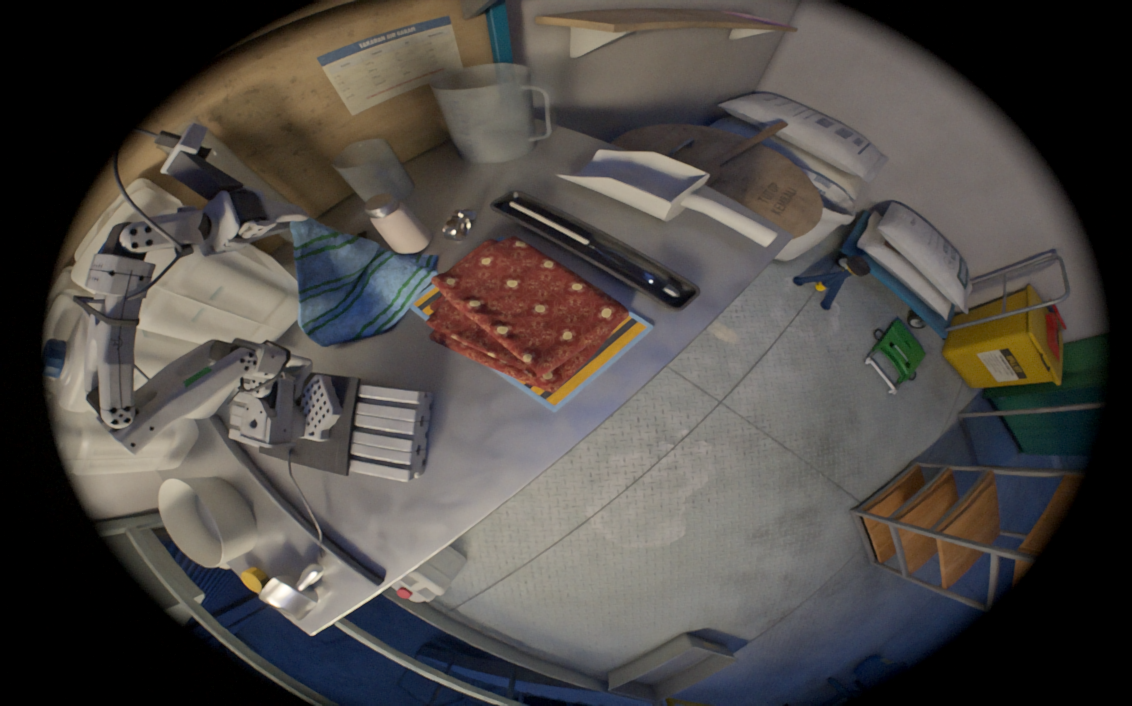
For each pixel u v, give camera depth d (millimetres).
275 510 310
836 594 945
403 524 318
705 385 1211
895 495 1022
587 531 1064
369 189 441
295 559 291
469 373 367
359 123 322
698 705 679
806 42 609
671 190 423
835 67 664
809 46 623
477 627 921
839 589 953
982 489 639
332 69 206
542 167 451
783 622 914
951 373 1243
